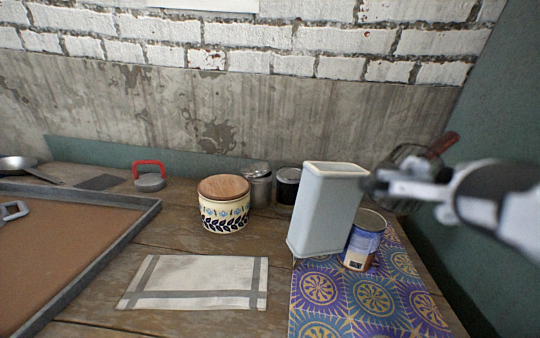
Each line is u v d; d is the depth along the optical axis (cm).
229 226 53.6
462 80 56.9
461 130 52.3
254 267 45.5
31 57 70.7
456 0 51.0
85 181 71.4
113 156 79.5
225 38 60.4
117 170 80.3
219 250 49.4
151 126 74.8
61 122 79.3
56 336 33.5
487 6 50.8
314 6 54.6
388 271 47.2
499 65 45.5
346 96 62.0
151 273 42.7
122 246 47.8
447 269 51.4
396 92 59.8
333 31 56.2
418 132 63.3
